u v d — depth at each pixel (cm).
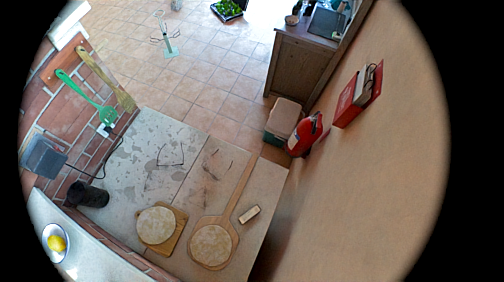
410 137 37.1
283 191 169.2
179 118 215.0
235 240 87.2
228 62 247.2
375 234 36.2
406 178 33.9
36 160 59.1
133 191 97.2
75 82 70.3
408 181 33.0
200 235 87.5
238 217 92.2
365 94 63.9
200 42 262.8
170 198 95.9
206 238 87.0
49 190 74.5
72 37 60.2
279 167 101.8
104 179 99.6
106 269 55.2
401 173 36.0
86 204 80.6
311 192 92.0
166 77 238.5
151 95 227.9
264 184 98.3
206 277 82.0
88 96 79.0
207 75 238.9
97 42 271.1
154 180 99.5
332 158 82.8
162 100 224.8
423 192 27.9
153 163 103.1
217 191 97.1
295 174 148.8
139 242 87.6
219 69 242.6
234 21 280.8
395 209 33.6
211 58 250.3
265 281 98.2
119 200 95.3
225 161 103.3
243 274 82.4
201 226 89.7
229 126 210.6
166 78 237.9
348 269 39.3
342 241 47.4
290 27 142.9
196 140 108.2
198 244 86.0
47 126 65.2
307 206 88.8
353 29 116.8
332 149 87.6
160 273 77.2
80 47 61.3
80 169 88.9
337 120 80.0
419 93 38.0
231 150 105.7
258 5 298.0
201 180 99.4
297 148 122.7
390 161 41.5
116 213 92.7
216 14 285.3
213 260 83.3
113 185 98.4
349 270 38.8
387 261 29.3
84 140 85.6
